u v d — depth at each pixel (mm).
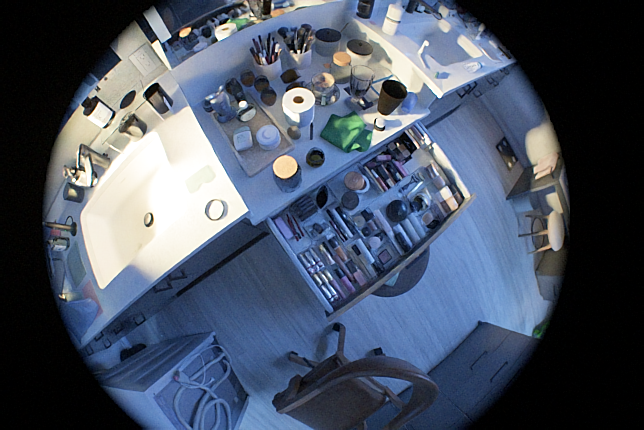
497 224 1457
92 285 517
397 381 1308
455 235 1450
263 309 1396
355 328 1376
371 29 647
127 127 504
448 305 1382
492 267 1411
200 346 1088
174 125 588
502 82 1203
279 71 747
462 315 1367
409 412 694
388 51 691
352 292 775
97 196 586
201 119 755
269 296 1408
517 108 1221
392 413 1061
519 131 1357
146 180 741
